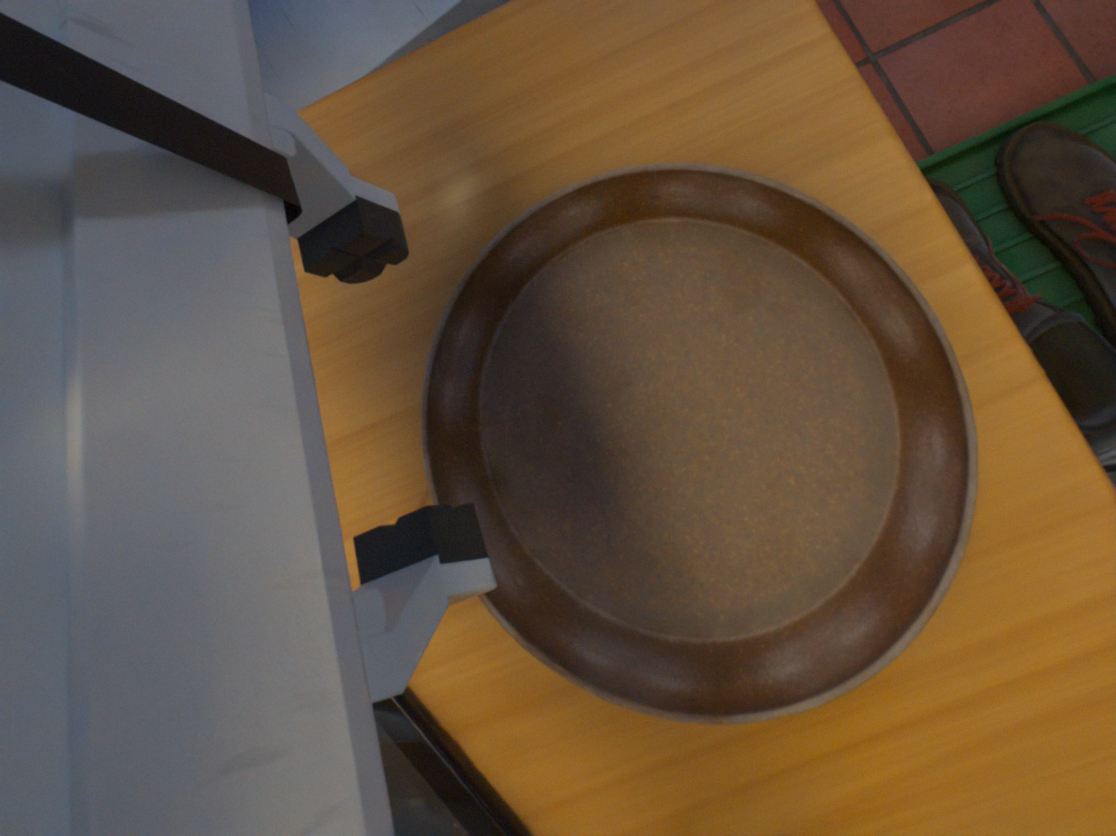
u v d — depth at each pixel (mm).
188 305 106
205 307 108
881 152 294
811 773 263
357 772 91
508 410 304
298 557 99
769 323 287
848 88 302
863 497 269
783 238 288
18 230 94
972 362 274
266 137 139
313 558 101
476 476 298
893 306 267
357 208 168
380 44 950
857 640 250
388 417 321
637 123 319
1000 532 263
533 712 287
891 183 291
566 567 288
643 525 284
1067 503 260
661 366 293
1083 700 249
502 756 286
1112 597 252
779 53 310
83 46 114
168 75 126
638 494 287
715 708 251
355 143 348
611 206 301
